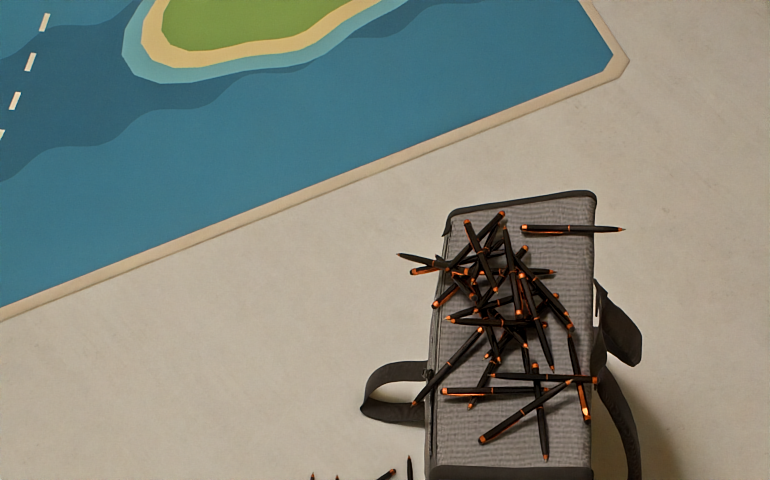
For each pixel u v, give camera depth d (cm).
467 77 272.5
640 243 259.7
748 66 275.1
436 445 189.9
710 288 256.4
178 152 265.0
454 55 274.3
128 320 252.0
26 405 245.4
